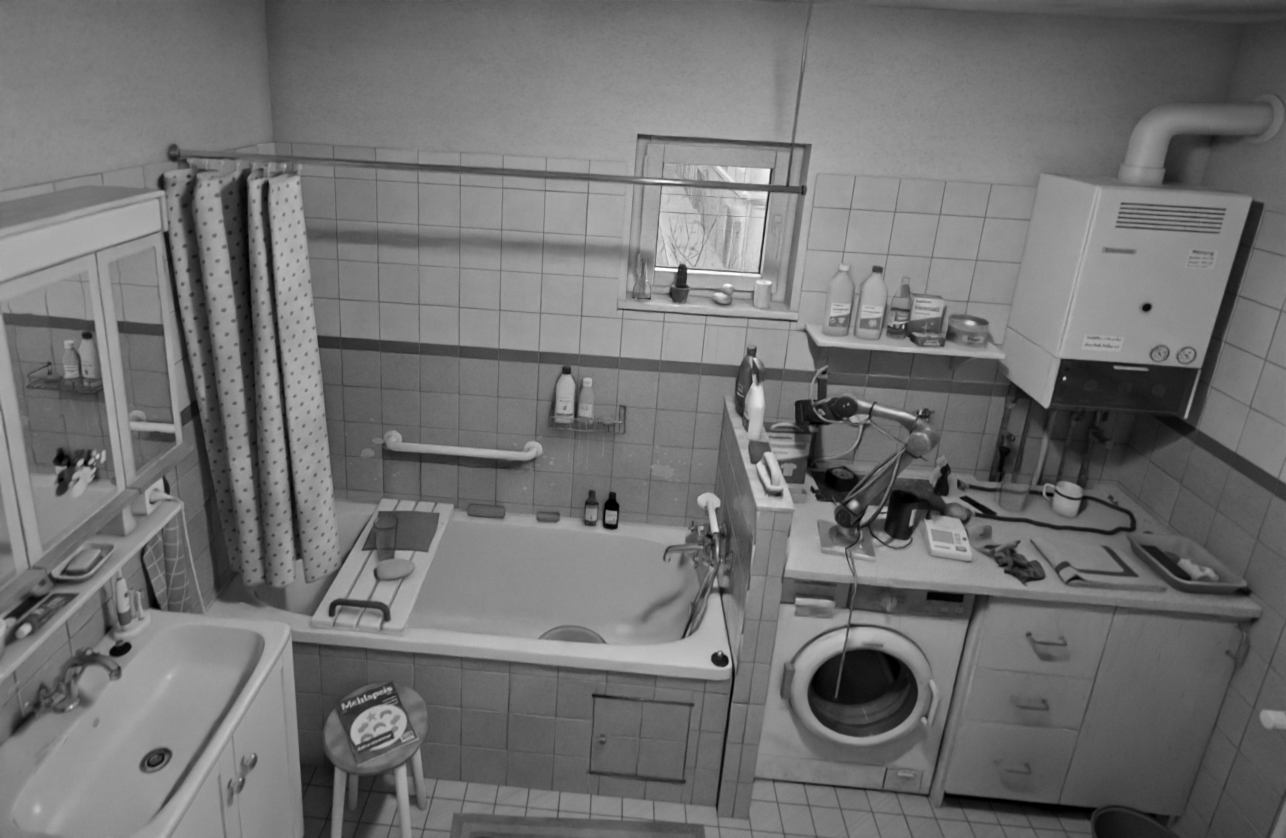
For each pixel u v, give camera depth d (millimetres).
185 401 2160
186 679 1901
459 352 2770
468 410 2832
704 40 2425
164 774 1659
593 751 2349
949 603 2240
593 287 2668
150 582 2048
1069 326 2258
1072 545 2325
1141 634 2170
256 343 2056
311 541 2284
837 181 2511
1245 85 2292
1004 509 2541
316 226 2674
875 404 2162
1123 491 2698
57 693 1617
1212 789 2233
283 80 2549
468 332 2746
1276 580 2069
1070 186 2283
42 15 1553
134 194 1618
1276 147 2169
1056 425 2693
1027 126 2431
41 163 1576
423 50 2492
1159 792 2316
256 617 2329
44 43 1563
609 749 2342
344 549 2916
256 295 2010
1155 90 2376
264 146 2533
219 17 2218
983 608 2204
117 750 1704
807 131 2481
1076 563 2231
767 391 2731
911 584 2153
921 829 2344
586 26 2437
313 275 2726
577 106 2508
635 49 2446
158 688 1864
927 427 2081
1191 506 2384
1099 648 2192
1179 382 2313
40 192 1569
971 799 2452
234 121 2342
